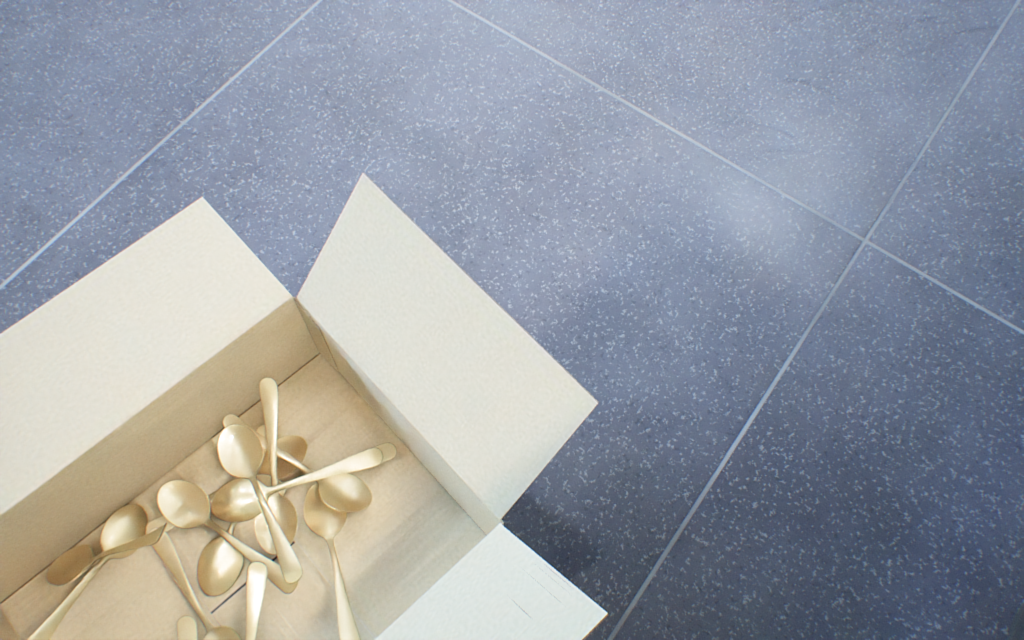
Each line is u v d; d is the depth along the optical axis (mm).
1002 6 909
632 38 882
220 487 677
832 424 710
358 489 670
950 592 654
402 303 575
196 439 677
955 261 777
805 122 840
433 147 820
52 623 593
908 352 738
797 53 877
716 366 730
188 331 612
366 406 706
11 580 625
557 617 480
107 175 801
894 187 810
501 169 811
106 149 813
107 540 630
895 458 698
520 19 890
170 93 842
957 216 797
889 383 726
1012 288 766
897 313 754
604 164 815
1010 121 845
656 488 684
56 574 641
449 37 878
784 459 696
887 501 683
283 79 852
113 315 615
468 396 559
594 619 467
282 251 770
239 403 686
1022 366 734
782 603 649
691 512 677
